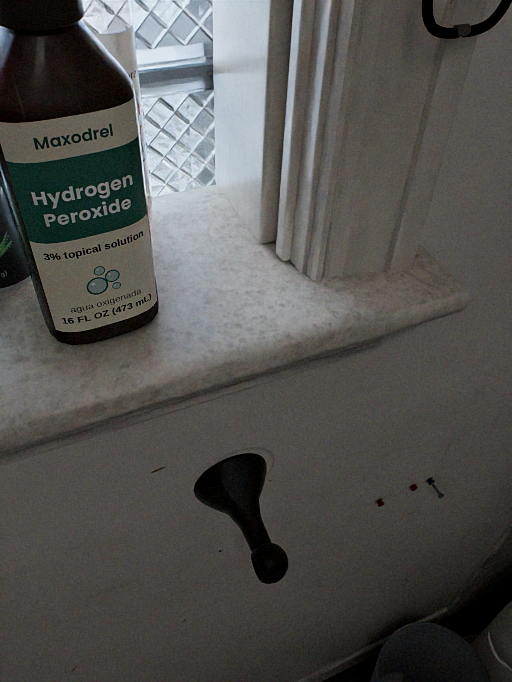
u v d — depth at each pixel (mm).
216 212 397
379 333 340
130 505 452
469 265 419
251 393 416
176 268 352
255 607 746
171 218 390
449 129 294
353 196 312
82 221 251
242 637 813
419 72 270
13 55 209
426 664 1196
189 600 637
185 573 583
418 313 343
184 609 649
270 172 334
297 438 488
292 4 273
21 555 438
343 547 726
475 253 412
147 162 356
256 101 315
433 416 569
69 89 216
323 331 321
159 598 600
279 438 476
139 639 657
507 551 1118
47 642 563
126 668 706
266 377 396
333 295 340
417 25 255
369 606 992
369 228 332
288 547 649
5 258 317
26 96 211
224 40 333
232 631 776
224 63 342
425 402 541
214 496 461
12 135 217
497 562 1151
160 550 526
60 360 296
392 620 1150
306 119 293
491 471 762
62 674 635
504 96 321
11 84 210
